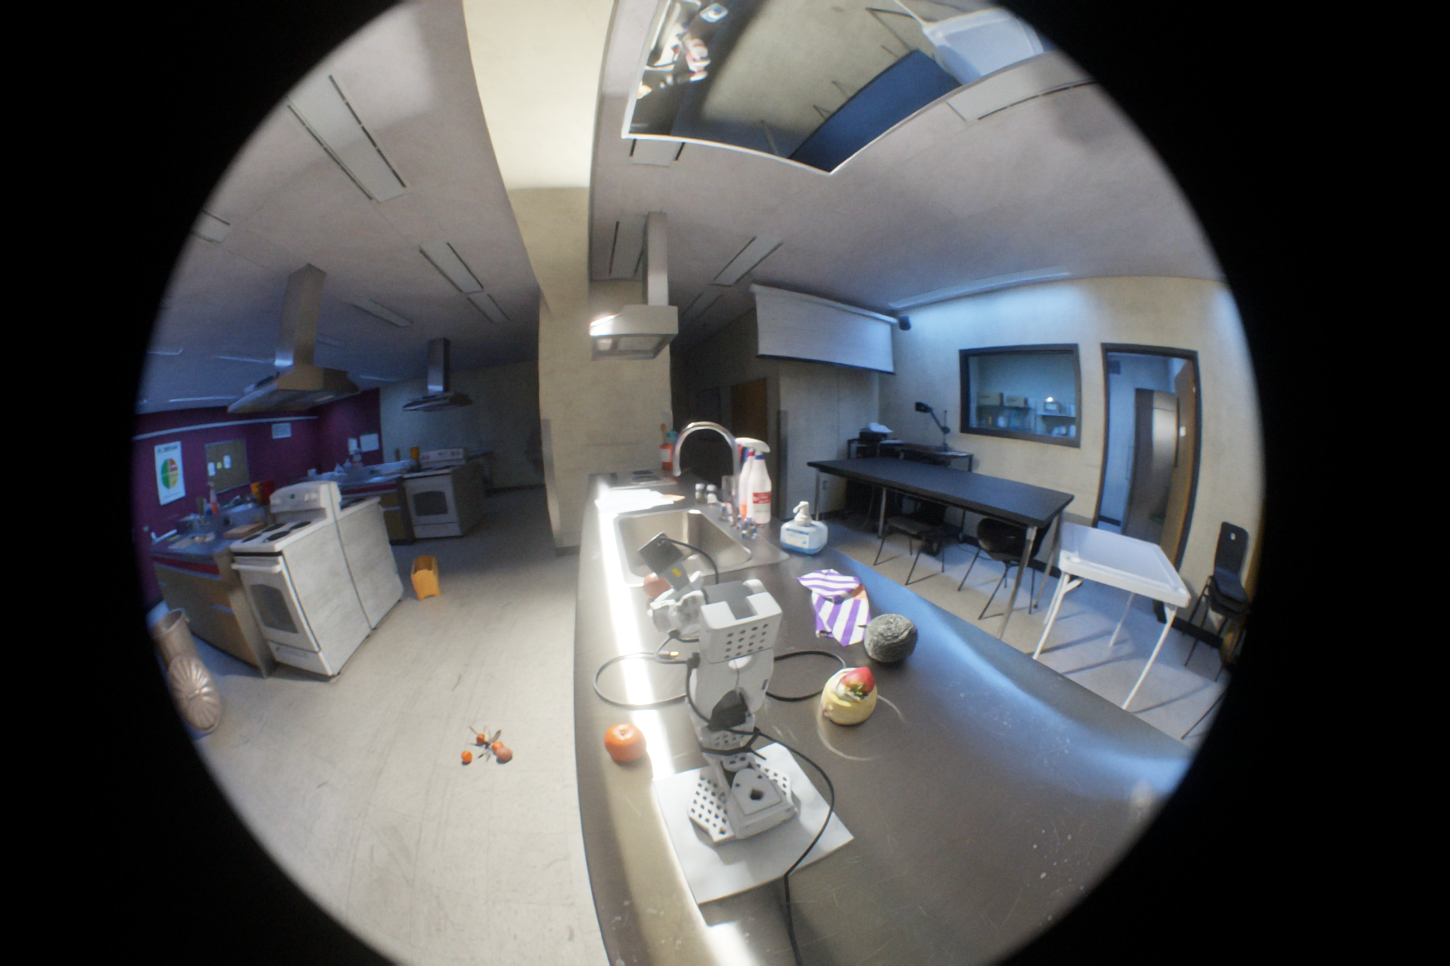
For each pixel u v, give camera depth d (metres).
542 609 2.151
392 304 1.952
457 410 5.752
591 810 0.223
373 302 1.740
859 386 3.862
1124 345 0.824
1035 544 1.483
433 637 1.615
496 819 0.605
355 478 3.157
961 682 0.340
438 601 2.062
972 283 2.057
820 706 0.372
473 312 2.857
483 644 1.661
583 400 2.941
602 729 0.347
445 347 3.468
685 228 1.917
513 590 2.390
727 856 0.165
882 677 0.403
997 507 1.205
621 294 2.838
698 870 0.151
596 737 0.332
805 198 1.466
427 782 0.636
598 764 0.289
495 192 1.124
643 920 0.098
